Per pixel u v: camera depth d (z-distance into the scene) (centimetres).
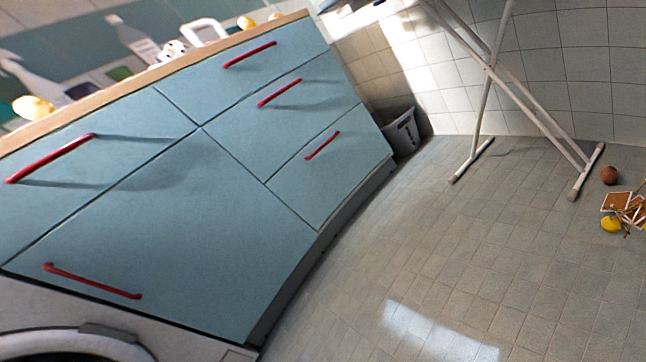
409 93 121.5
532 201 103.6
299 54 57.1
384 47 96.7
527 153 123.0
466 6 78.5
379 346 70.0
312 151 75.7
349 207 105.0
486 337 72.8
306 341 69.1
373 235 98.7
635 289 80.3
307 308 77.4
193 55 29.1
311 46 60.0
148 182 27.2
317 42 61.4
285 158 65.4
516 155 122.7
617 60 90.3
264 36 44.0
